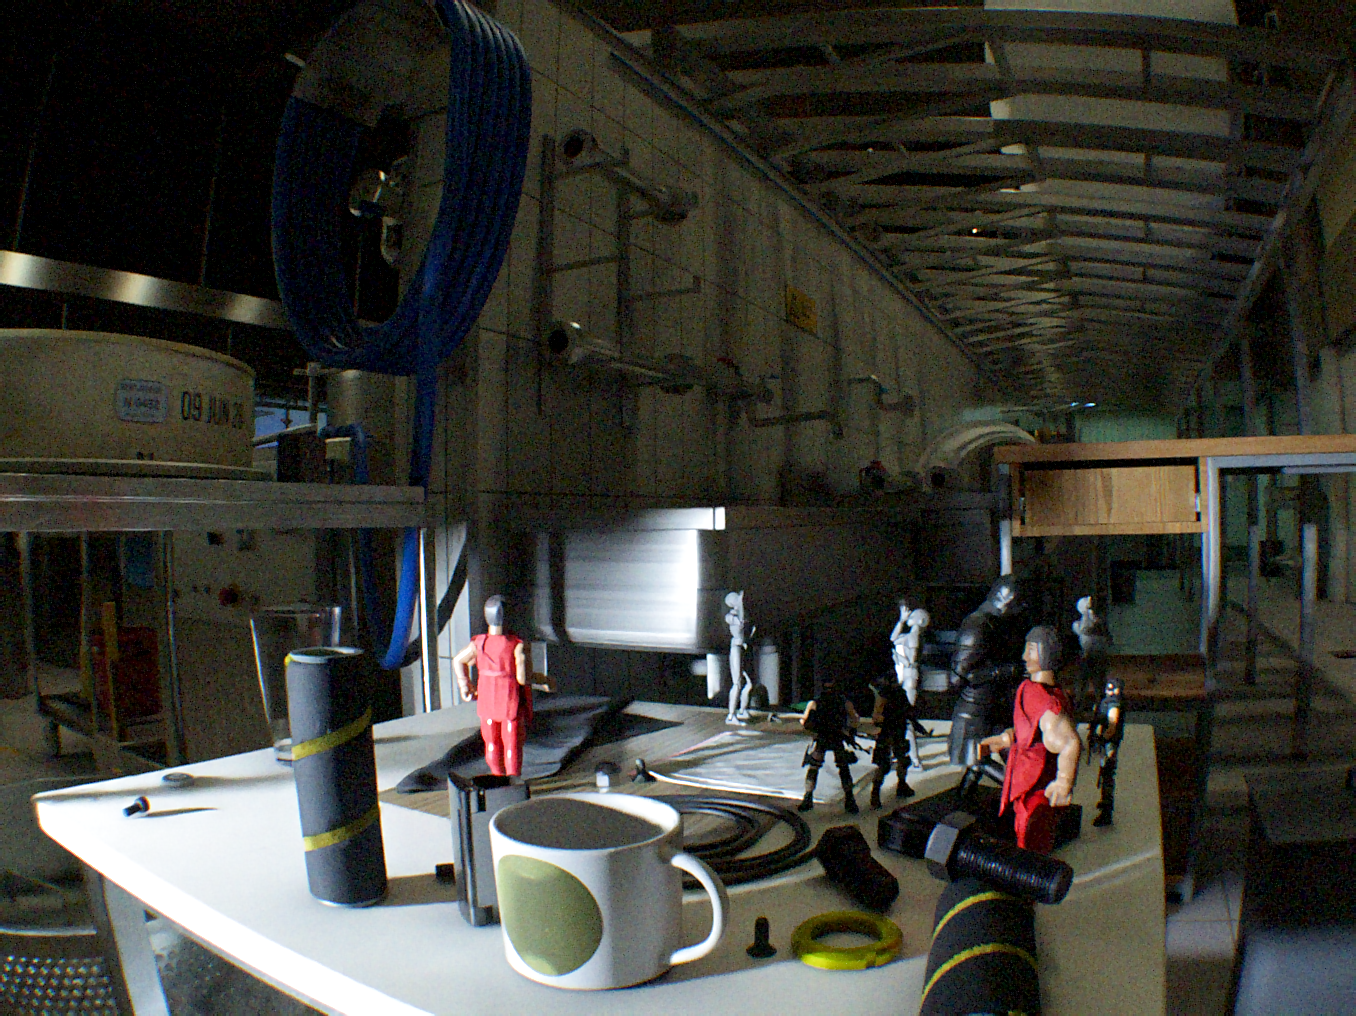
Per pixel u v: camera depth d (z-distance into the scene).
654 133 1.880
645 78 1.831
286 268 1.290
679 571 1.251
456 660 0.735
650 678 1.817
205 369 0.896
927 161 2.566
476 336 1.362
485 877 0.461
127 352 0.789
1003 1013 0.274
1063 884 0.359
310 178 1.357
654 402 1.859
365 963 0.402
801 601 1.496
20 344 0.699
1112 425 12.884
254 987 0.860
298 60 1.275
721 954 0.431
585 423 1.632
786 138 2.751
